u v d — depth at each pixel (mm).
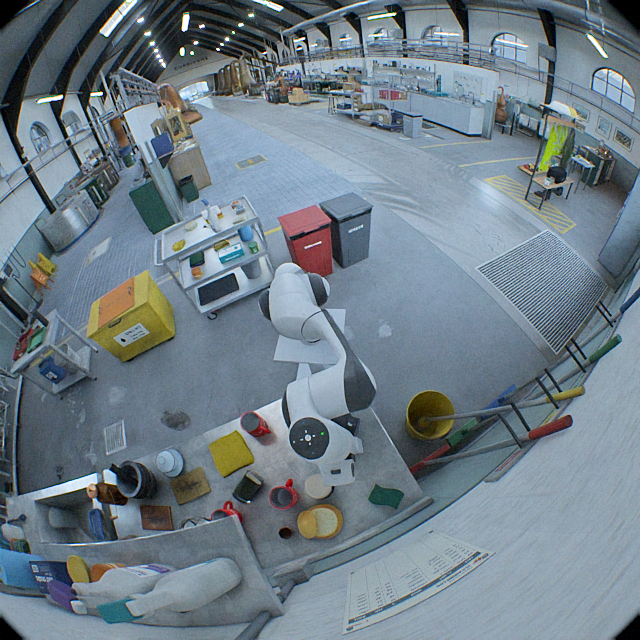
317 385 484
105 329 1922
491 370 1872
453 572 207
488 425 1633
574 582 56
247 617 256
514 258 2539
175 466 876
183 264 2326
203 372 2197
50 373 1971
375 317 2312
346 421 826
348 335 2242
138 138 2562
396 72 6205
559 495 202
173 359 2313
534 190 3480
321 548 701
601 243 2578
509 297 2245
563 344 1855
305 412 440
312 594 343
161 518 764
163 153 3117
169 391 2120
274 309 639
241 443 946
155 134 3327
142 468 828
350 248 2516
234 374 2154
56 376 2047
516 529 212
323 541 716
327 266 2568
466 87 4551
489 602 109
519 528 209
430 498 694
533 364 1822
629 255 1784
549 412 650
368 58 6676
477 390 1803
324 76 10486
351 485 827
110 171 6365
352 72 8727
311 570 501
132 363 2343
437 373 1939
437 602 159
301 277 806
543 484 271
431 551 319
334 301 2469
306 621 224
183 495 827
